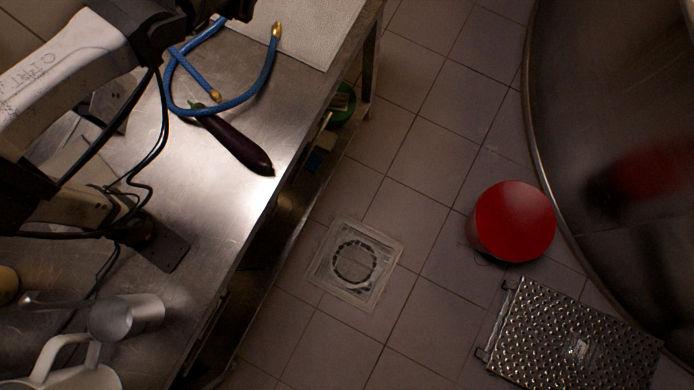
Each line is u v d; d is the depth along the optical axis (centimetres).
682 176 105.7
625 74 116.1
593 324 145.2
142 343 79.9
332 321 167.1
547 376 142.1
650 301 143.9
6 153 42.7
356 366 163.8
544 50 165.3
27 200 47.4
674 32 97.6
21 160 50.4
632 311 159.0
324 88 89.5
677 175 107.1
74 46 44.6
